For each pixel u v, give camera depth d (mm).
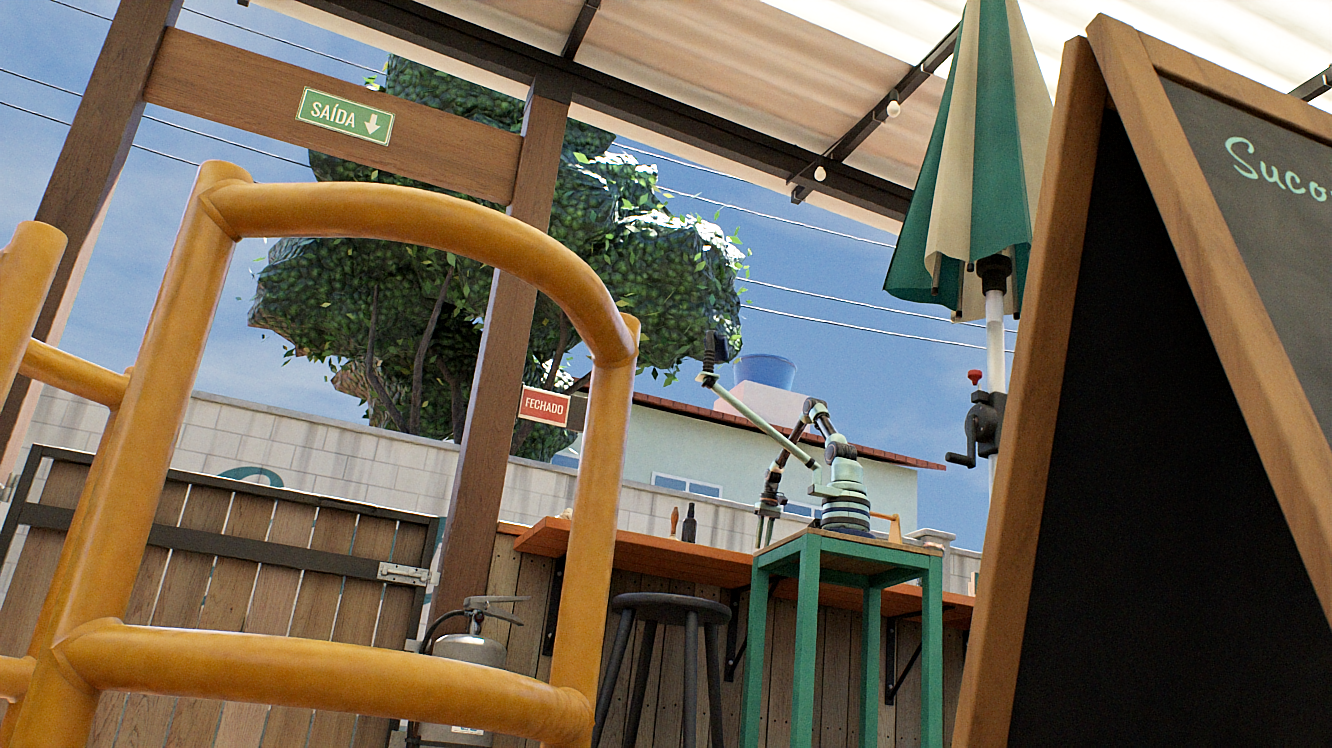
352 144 3467
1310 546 548
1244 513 889
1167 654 851
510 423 3314
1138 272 863
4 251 1746
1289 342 656
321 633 2978
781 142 4195
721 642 3364
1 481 2770
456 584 3085
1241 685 877
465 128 3656
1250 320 638
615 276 10339
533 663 3110
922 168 2508
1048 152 848
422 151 3561
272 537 3010
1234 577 881
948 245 2225
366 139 3490
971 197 2300
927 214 2427
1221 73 860
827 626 3535
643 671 2811
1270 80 3667
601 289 1659
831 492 2873
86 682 1240
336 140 3450
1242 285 660
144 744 2723
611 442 1787
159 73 3287
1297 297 696
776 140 4189
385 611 3065
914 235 2415
